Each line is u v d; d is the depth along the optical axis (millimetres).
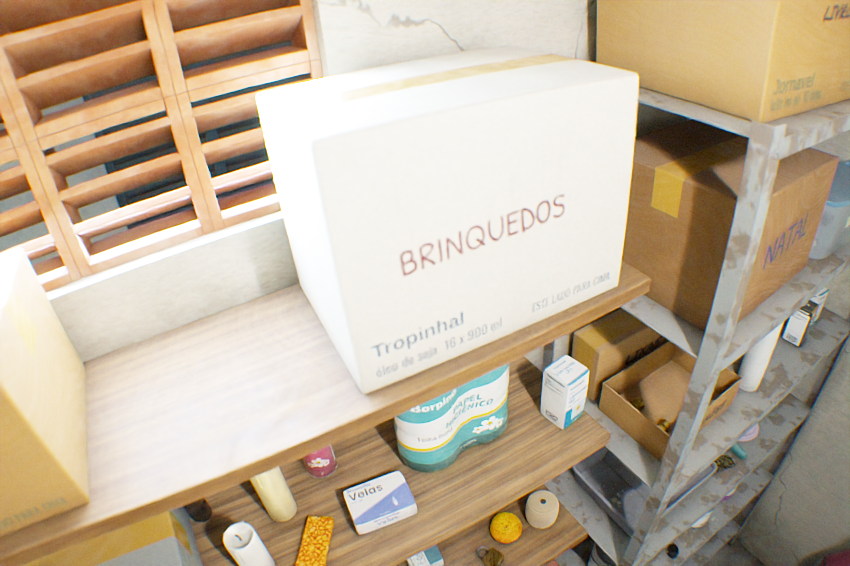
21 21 509
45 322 545
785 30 522
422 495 834
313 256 576
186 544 704
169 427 555
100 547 642
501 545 1092
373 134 437
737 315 681
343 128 437
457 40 725
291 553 758
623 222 636
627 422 1061
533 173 534
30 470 416
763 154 541
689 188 731
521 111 491
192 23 626
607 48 777
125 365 655
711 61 612
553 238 592
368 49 671
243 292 750
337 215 458
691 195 732
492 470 862
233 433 542
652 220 821
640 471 987
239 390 599
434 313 564
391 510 776
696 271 772
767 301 838
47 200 578
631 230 871
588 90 515
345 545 766
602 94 525
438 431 811
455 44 726
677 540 1522
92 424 563
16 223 592
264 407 573
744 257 615
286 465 910
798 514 1592
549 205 564
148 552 638
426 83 550
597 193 591
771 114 583
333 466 885
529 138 510
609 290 690
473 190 510
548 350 1142
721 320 682
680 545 1505
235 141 668
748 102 583
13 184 566
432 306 558
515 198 539
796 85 582
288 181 575
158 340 696
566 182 560
